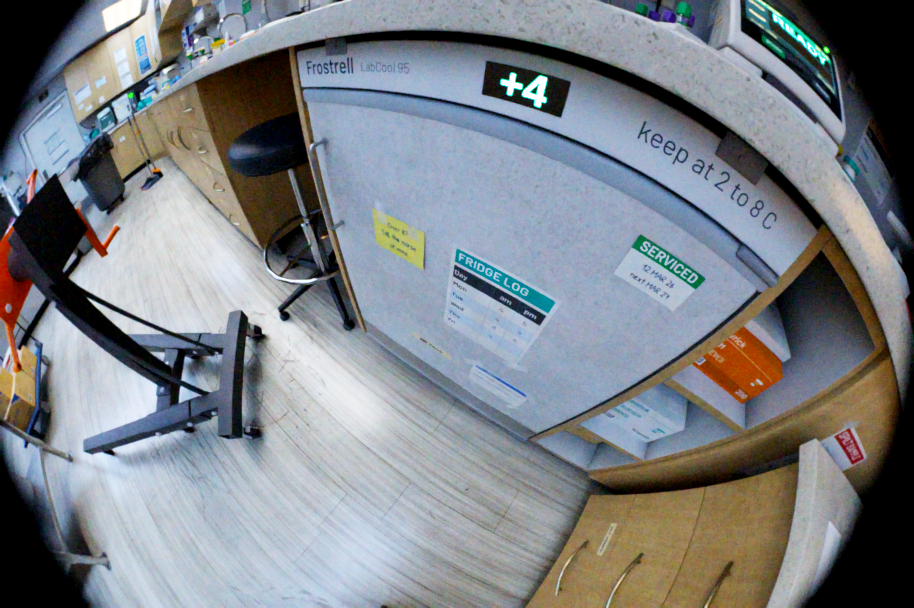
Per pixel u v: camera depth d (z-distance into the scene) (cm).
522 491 67.7
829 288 11.5
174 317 90.0
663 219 16.6
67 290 21.5
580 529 52.7
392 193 33.5
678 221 15.7
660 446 39.8
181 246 118.1
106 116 114.9
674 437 37.3
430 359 65.9
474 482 69.2
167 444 58.2
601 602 25.6
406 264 43.2
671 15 12.7
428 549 56.2
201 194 153.5
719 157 10.7
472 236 30.8
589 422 47.6
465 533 59.7
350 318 99.6
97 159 99.4
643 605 17.7
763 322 19.5
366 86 23.4
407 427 78.0
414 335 61.3
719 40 12.8
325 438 73.0
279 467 65.0
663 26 6.4
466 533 59.7
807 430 11.3
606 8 7.4
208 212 138.4
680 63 7.3
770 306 21.6
